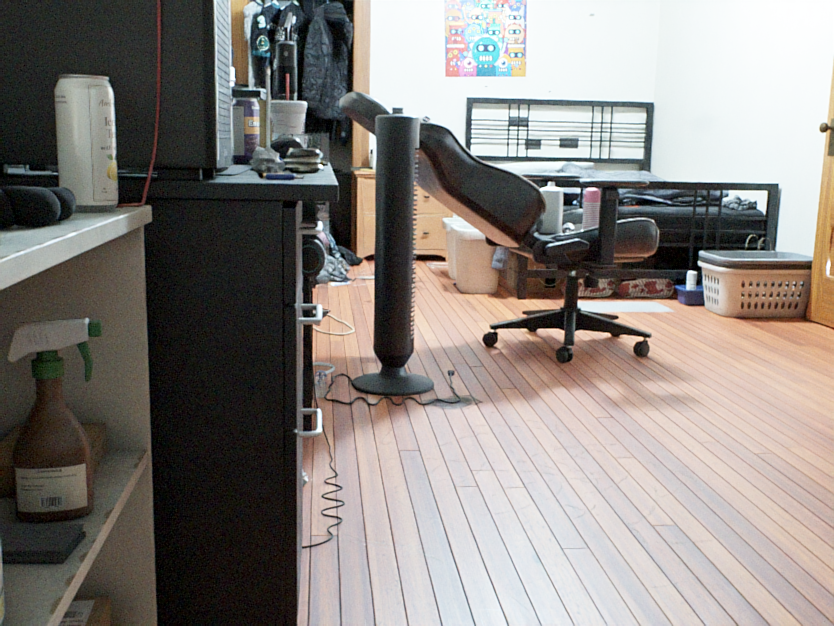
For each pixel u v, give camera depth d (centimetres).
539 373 324.6
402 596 162.4
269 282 128.7
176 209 125.4
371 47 644.3
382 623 152.5
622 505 205.5
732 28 544.5
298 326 140.8
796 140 470.8
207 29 121.6
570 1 653.6
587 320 363.4
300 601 159.3
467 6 646.1
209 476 133.0
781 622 155.8
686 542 186.8
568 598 162.4
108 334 119.4
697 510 203.6
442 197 336.1
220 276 127.8
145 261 126.3
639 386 309.7
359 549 180.2
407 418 267.5
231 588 136.6
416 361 338.6
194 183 124.1
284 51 226.9
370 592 163.0
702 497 211.3
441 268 598.6
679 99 624.8
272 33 623.6
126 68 121.3
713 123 570.5
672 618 156.3
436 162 318.7
